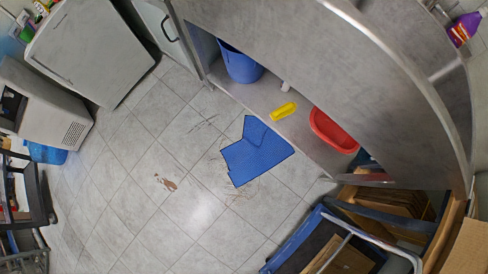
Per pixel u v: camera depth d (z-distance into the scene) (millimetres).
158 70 1089
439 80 310
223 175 954
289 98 825
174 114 1024
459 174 122
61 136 759
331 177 755
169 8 442
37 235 691
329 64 247
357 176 579
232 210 917
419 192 408
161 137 998
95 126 1019
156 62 1103
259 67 704
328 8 159
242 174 951
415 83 140
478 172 253
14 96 284
